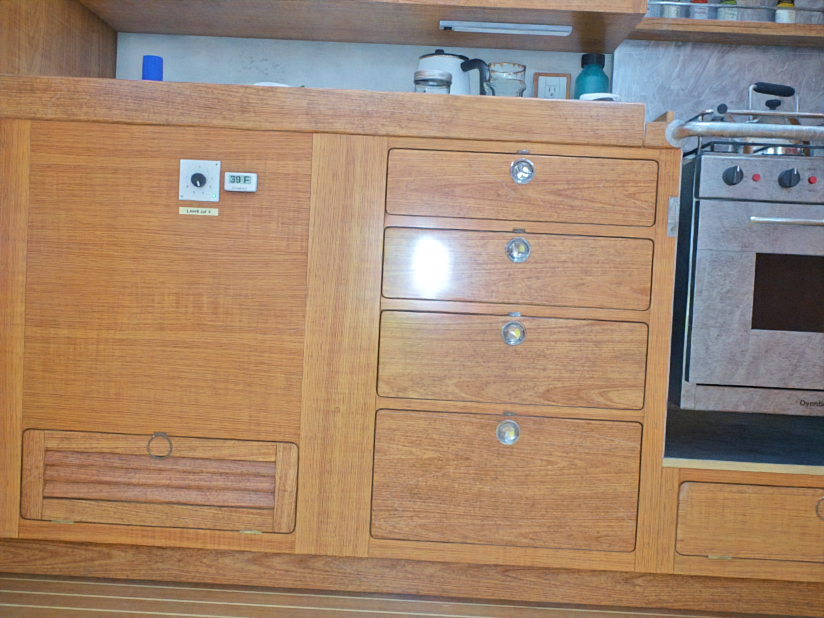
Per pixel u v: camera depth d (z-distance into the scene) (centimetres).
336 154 145.0
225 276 146.2
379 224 145.3
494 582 154.1
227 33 202.5
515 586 154.0
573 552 147.0
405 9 177.5
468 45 202.7
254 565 154.8
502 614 147.3
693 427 179.6
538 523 146.9
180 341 146.8
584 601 153.9
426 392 146.4
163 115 144.9
